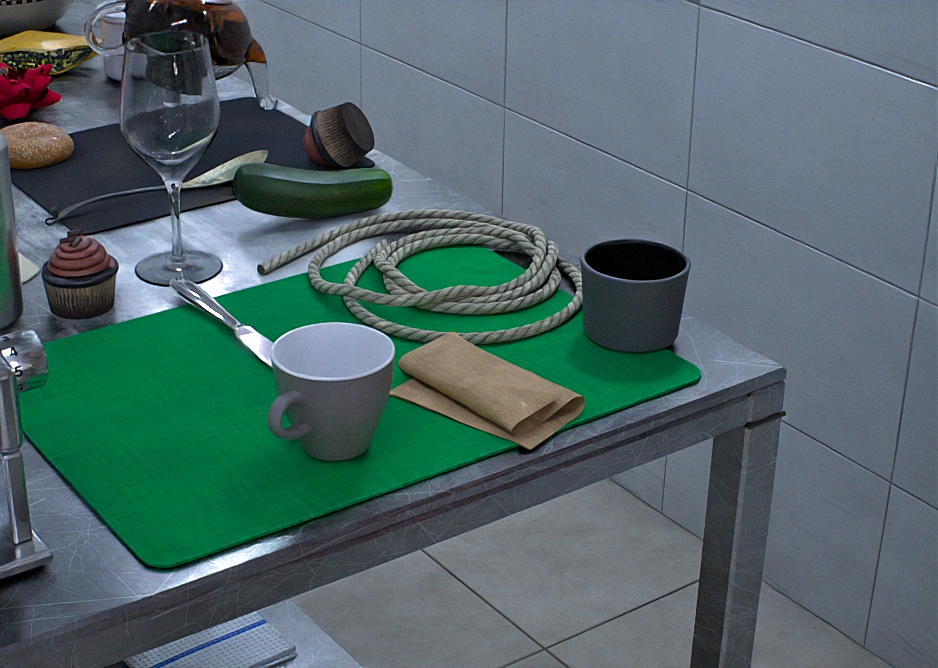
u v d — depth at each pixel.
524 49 2.706
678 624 2.449
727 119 2.356
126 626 1.003
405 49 2.998
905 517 2.260
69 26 2.135
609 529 2.679
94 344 1.305
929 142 2.059
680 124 2.442
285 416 1.206
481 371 1.222
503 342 1.318
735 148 2.358
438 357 1.246
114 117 1.806
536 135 2.740
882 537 2.310
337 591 2.514
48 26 2.121
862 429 2.289
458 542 2.640
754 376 1.280
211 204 1.573
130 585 1.018
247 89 1.896
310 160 1.659
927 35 2.016
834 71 2.162
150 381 1.251
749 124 2.321
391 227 1.515
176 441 1.171
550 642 2.407
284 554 1.057
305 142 1.648
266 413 1.210
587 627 2.441
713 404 1.255
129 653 1.012
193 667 2.032
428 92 2.972
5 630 0.972
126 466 1.139
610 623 2.450
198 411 1.211
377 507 1.105
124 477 1.126
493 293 1.383
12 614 0.986
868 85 2.119
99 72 1.954
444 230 1.496
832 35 2.147
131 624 1.005
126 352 1.293
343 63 3.189
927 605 2.265
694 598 2.508
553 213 2.757
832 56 2.157
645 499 2.748
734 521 1.335
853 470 2.324
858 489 2.325
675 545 2.639
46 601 1.000
